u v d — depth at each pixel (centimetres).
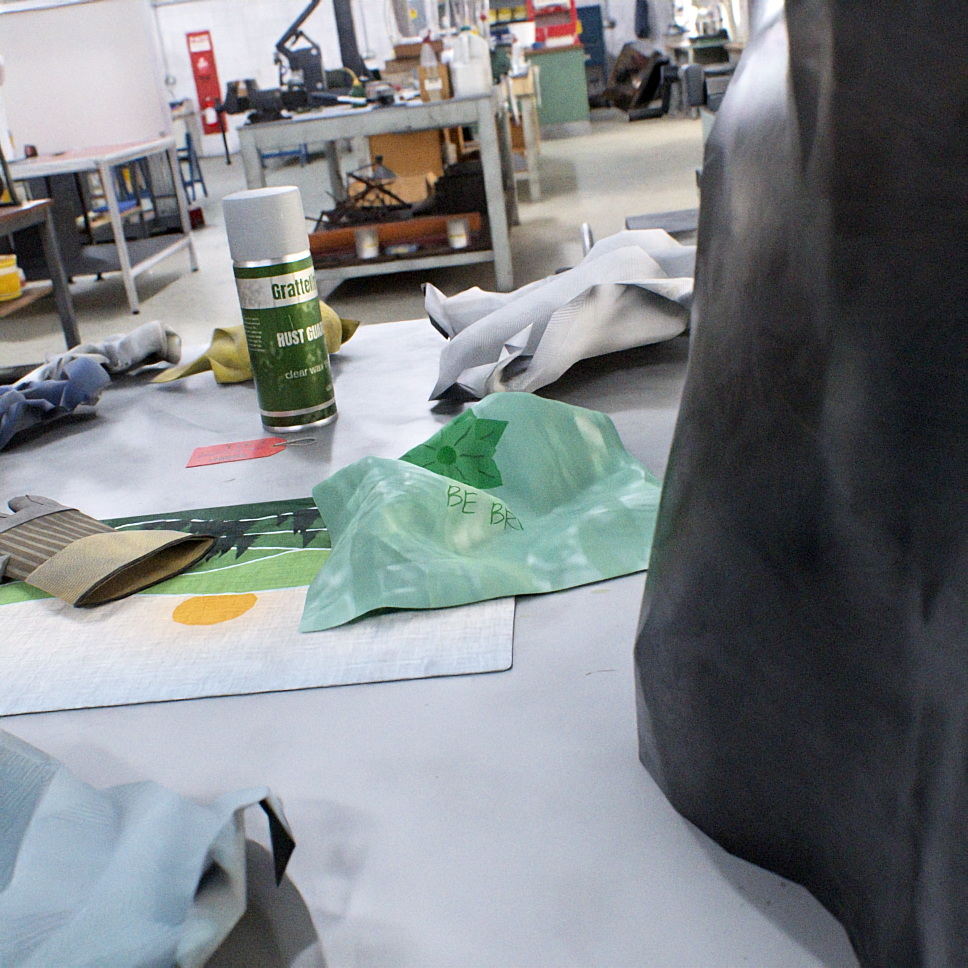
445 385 108.4
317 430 105.0
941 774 32.3
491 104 535.1
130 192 1280.8
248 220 99.8
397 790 51.8
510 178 753.8
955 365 29.5
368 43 1835.3
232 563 78.2
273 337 102.8
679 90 1547.5
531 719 55.9
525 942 42.1
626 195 836.9
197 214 986.5
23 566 79.3
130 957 36.8
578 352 102.1
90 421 117.7
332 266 568.2
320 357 105.0
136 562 74.8
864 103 29.6
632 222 246.6
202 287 688.2
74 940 36.8
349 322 132.9
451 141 1037.2
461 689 59.4
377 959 42.2
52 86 720.0
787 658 39.5
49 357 136.2
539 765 52.3
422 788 51.8
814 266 33.9
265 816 51.2
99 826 45.5
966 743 30.2
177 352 135.0
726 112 40.2
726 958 40.2
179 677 63.9
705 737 44.3
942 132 27.2
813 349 35.2
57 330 615.9
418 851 47.7
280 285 101.5
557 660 60.9
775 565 37.7
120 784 55.0
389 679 61.0
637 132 1324.9
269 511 86.6
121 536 79.7
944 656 31.8
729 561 39.8
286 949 43.3
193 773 55.2
